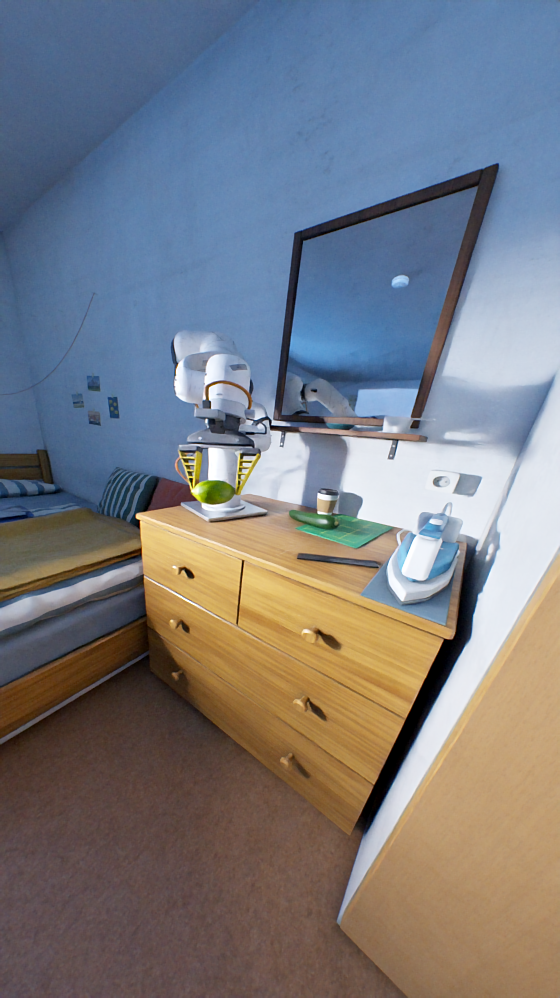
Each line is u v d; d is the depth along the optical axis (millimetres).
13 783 699
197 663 791
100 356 1463
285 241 814
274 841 638
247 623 622
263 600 574
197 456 480
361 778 552
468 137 569
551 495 283
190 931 515
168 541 712
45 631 726
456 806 304
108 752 781
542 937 288
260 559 544
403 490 812
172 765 764
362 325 750
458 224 601
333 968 491
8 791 683
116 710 896
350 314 759
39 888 547
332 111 678
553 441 365
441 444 731
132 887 558
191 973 475
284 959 495
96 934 504
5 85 929
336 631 492
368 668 475
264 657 620
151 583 819
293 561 546
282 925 530
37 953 481
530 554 274
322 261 763
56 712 875
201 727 867
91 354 1503
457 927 347
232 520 764
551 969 291
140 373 1321
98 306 1365
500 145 549
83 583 804
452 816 310
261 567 556
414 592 421
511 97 527
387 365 742
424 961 397
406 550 492
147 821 652
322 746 590
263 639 606
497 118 542
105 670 951
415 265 657
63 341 1625
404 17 575
